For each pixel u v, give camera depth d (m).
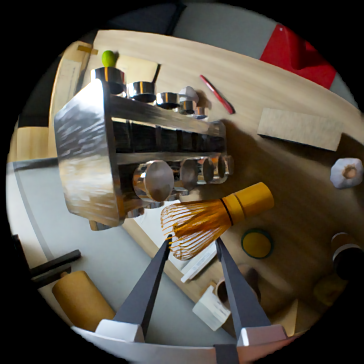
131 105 0.181
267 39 0.998
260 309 0.083
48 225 0.591
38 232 0.545
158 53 0.474
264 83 0.342
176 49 0.439
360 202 0.282
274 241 0.395
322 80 0.877
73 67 0.651
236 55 0.360
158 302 0.550
